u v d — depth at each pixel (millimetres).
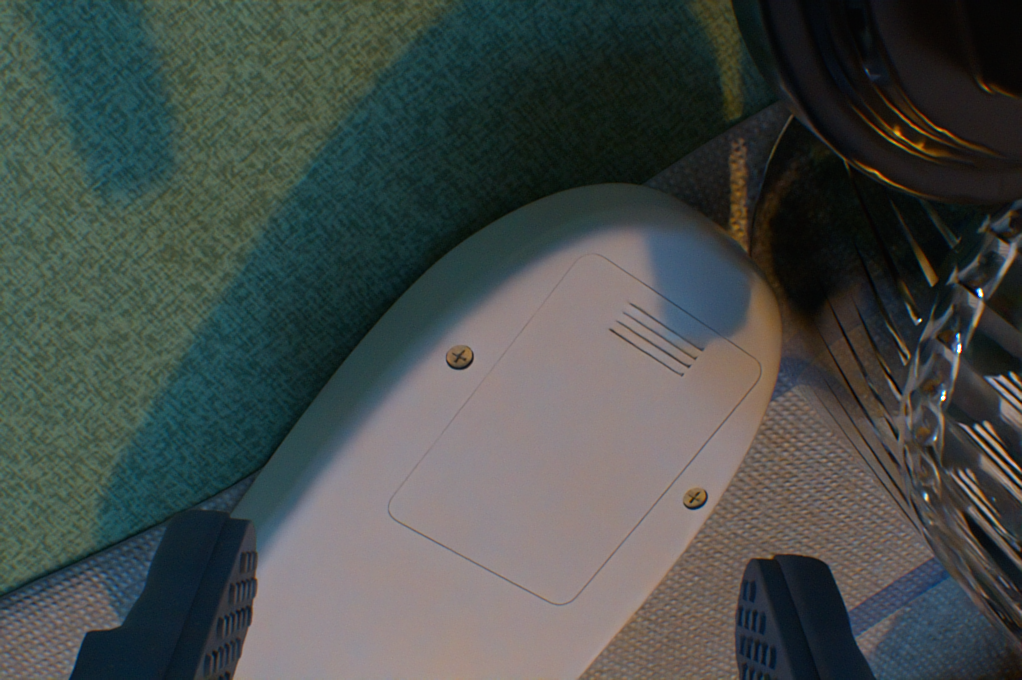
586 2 213
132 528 232
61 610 235
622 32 216
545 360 207
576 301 204
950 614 277
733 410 216
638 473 218
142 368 222
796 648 171
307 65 208
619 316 206
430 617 222
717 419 216
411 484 212
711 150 226
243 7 203
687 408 214
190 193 212
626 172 226
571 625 227
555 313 204
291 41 207
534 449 213
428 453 210
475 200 222
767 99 225
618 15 215
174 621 163
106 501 230
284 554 213
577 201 207
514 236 207
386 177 218
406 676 226
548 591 224
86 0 198
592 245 201
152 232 214
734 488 253
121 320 218
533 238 203
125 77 203
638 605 229
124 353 220
